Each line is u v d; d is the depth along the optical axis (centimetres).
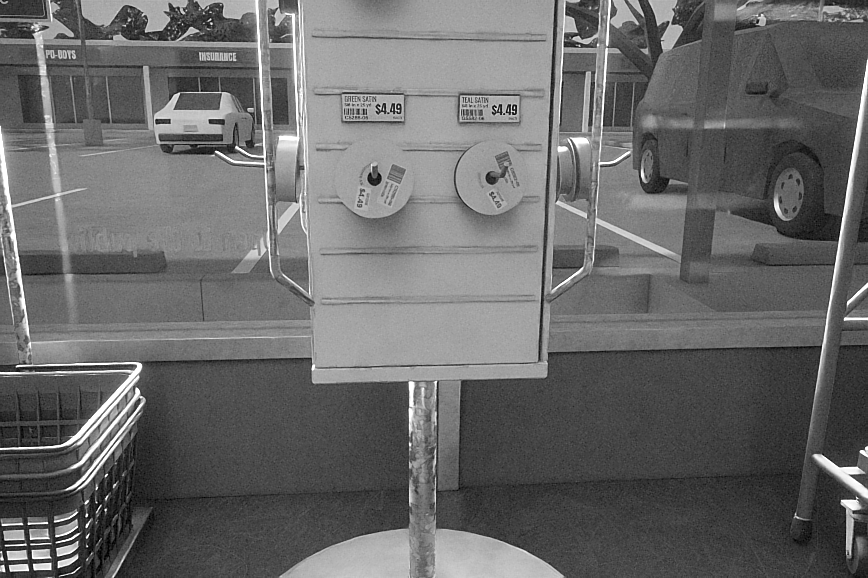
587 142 79.6
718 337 142.0
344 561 116.2
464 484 146.3
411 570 99.2
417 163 73.0
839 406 149.8
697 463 150.1
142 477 139.5
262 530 130.7
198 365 134.9
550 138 74.5
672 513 137.3
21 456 92.6
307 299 74.8
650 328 140.6
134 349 131.8
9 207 118.2
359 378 78.2
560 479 148.1
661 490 145.8
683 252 332.7
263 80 66.4
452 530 126.4
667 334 140.8
